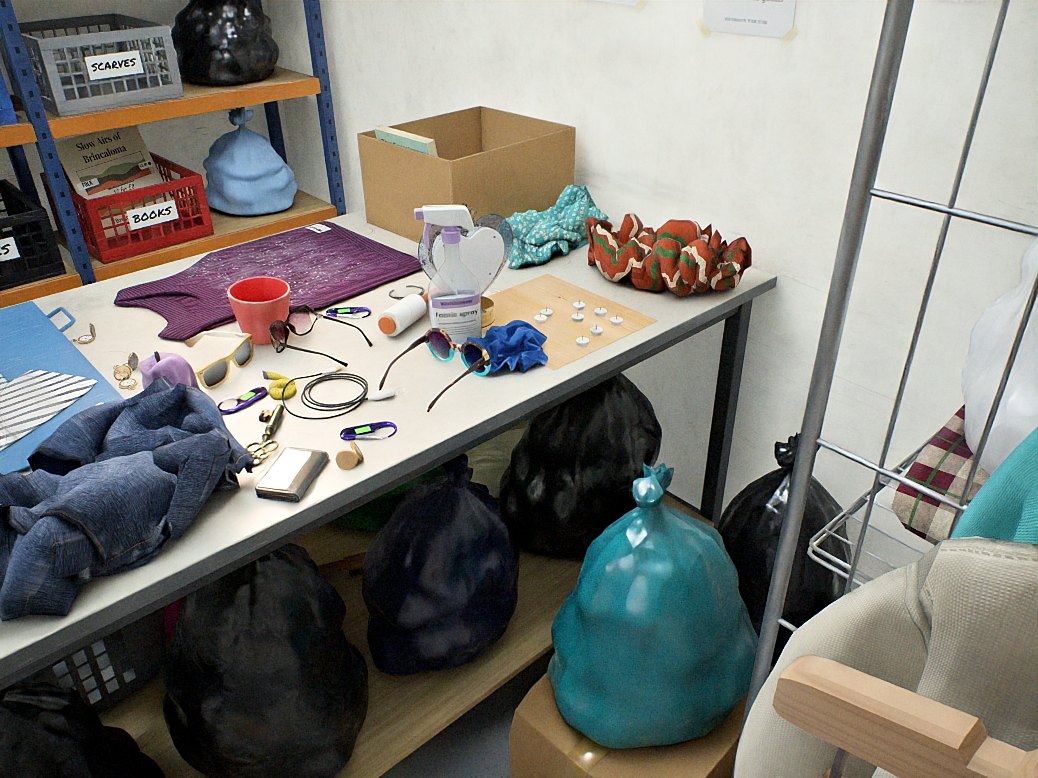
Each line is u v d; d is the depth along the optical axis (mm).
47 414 1296
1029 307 741
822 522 1654
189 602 1335
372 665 1707
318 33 2672
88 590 988
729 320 1813
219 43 2565
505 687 1898
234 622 1301
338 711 1424
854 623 327
